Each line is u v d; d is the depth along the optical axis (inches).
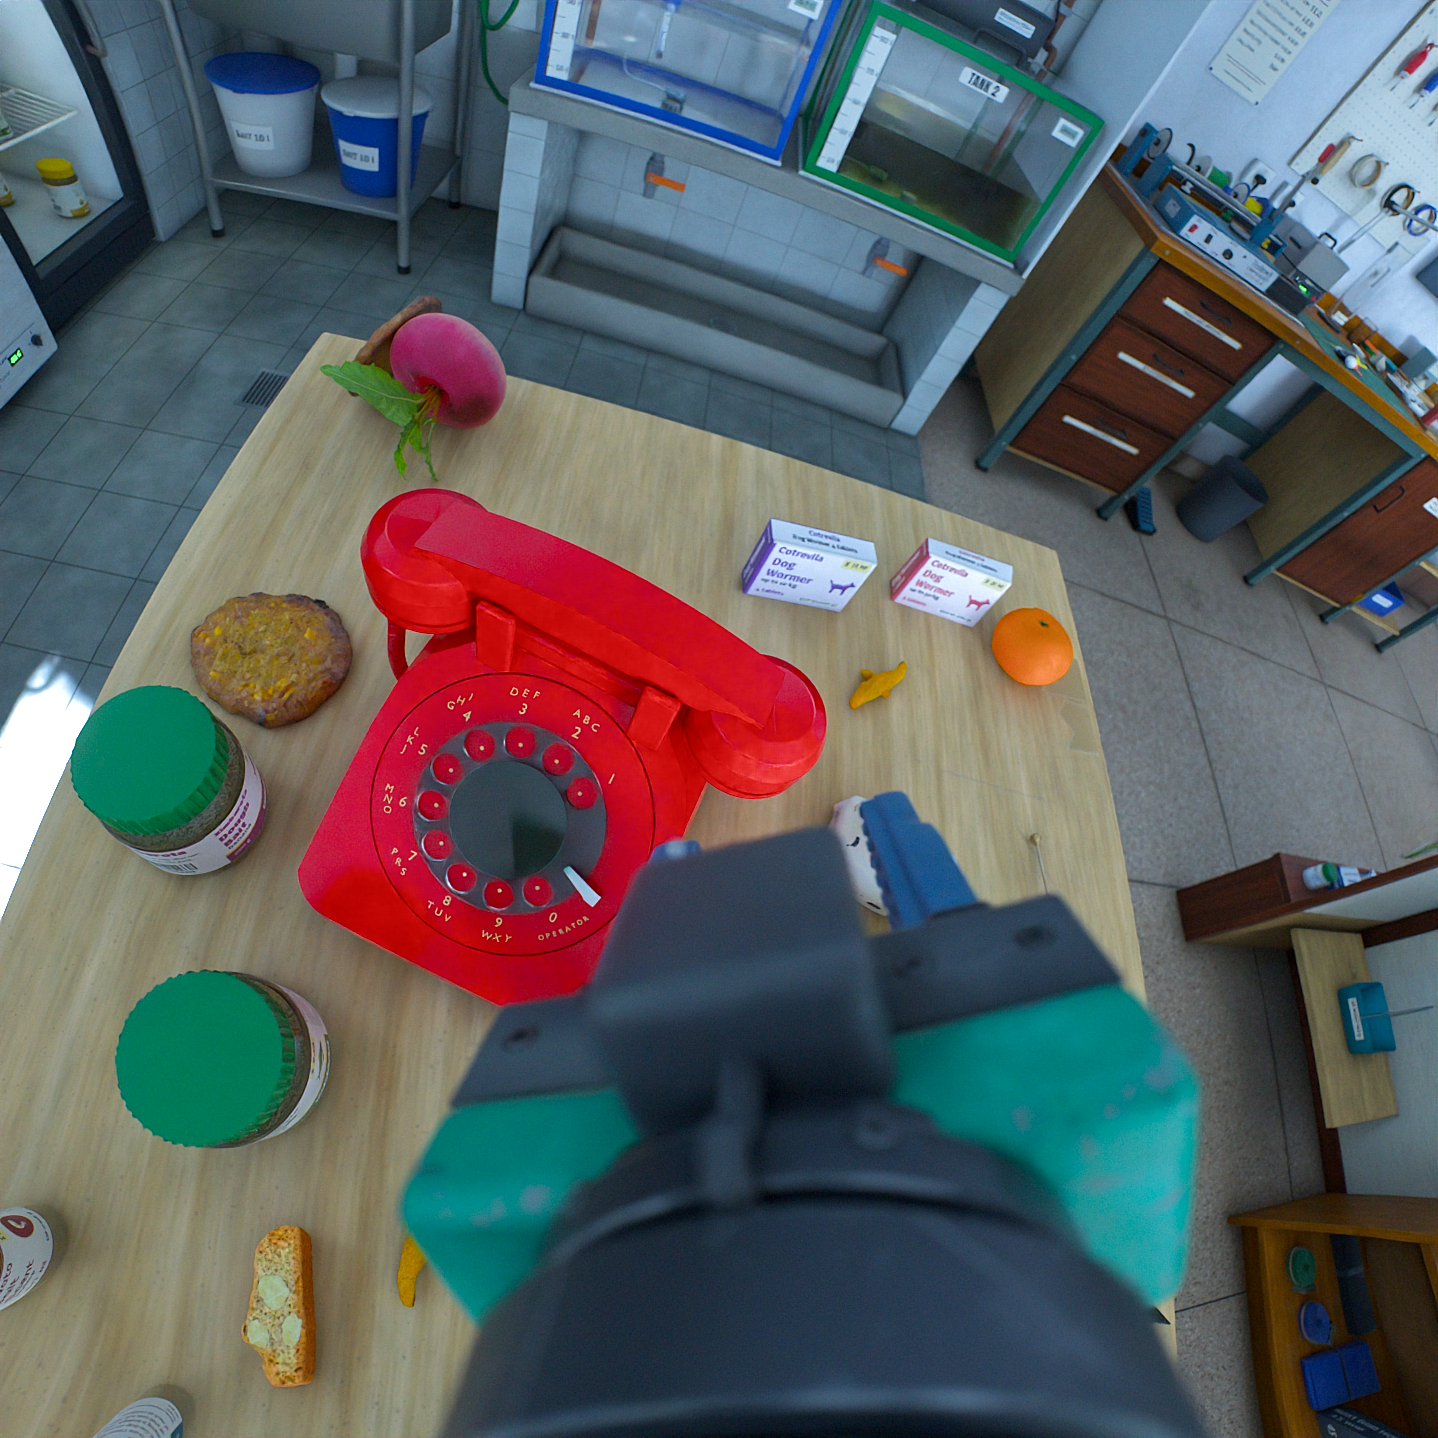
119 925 11.40
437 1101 12.15
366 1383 9.47
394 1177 11.28
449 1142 2.57
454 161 73.37
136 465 50.19
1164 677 82.95
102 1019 10.59
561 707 12.10
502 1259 2.28
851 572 19.55
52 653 41.64
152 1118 8.00
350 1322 9.87
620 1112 2.56
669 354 78.38
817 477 23.97
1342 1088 50.99
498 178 78.82
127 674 13.47
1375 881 47.38
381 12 48.30
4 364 44.78
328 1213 10.61
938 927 3.28
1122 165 68.42
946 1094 2.25
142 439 51.41
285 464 17.21
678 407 74.75
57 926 10.92
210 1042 8.75
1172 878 67.73
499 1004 12.46
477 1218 2.25
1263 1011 64.00
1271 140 65.72
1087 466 86.93
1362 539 91.19
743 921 2.46
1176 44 45.70
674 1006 2.18
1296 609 107.49
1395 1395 44.59
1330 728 94.09
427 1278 10.66
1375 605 107.12
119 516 47.81
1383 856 85.01
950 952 3.07
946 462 87.56
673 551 20.21
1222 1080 58.41
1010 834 19.59
